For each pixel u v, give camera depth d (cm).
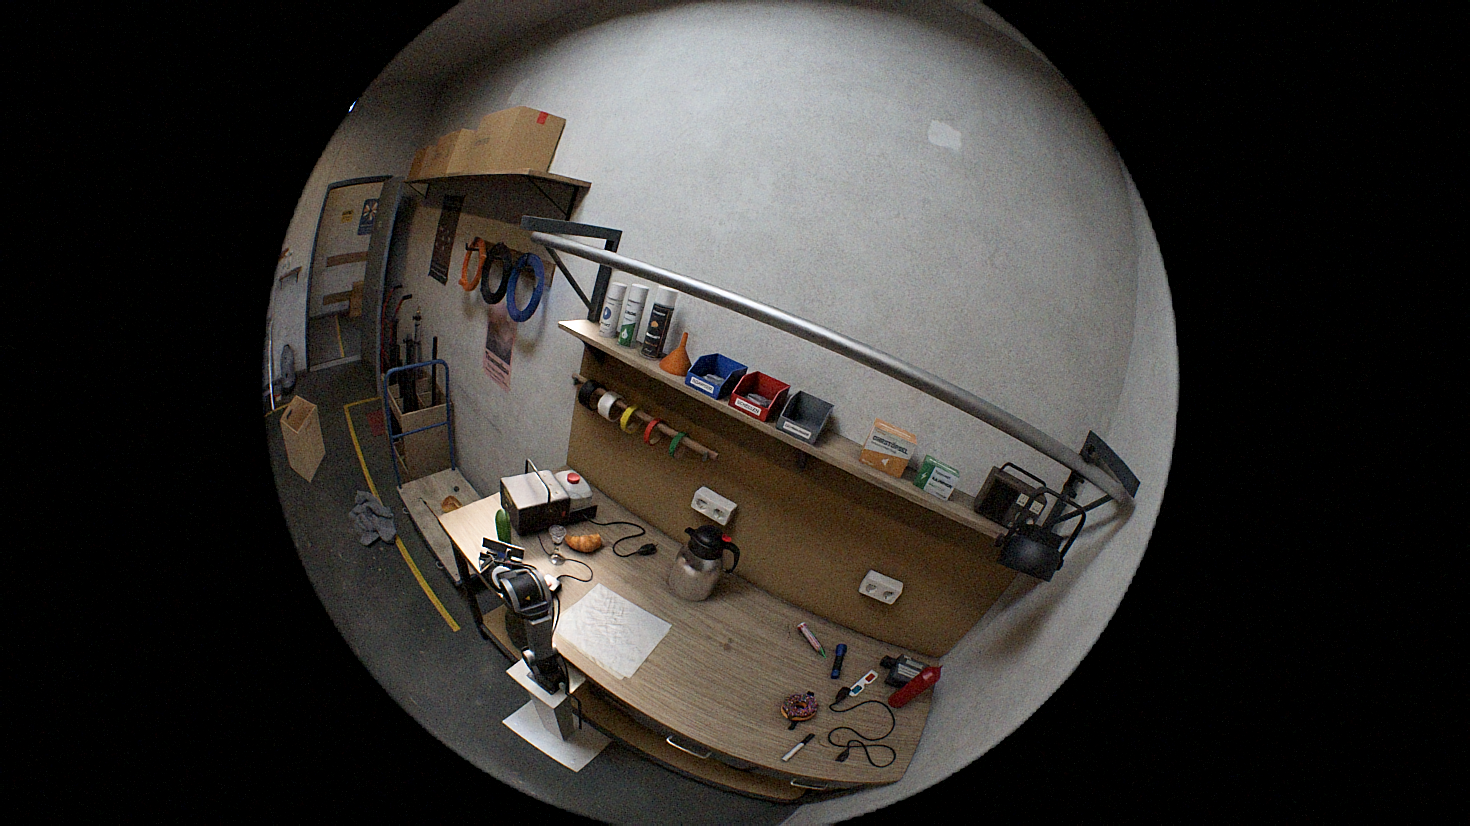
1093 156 47.3
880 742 61.2
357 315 377.4
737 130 107.3
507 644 121.8
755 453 120.7
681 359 115.7
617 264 85.6
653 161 122.2
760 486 121.7
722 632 104.6
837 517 111.7
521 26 137.5
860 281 100.3
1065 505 73.8
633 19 114.8
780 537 121.3
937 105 77.4
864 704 79.5
